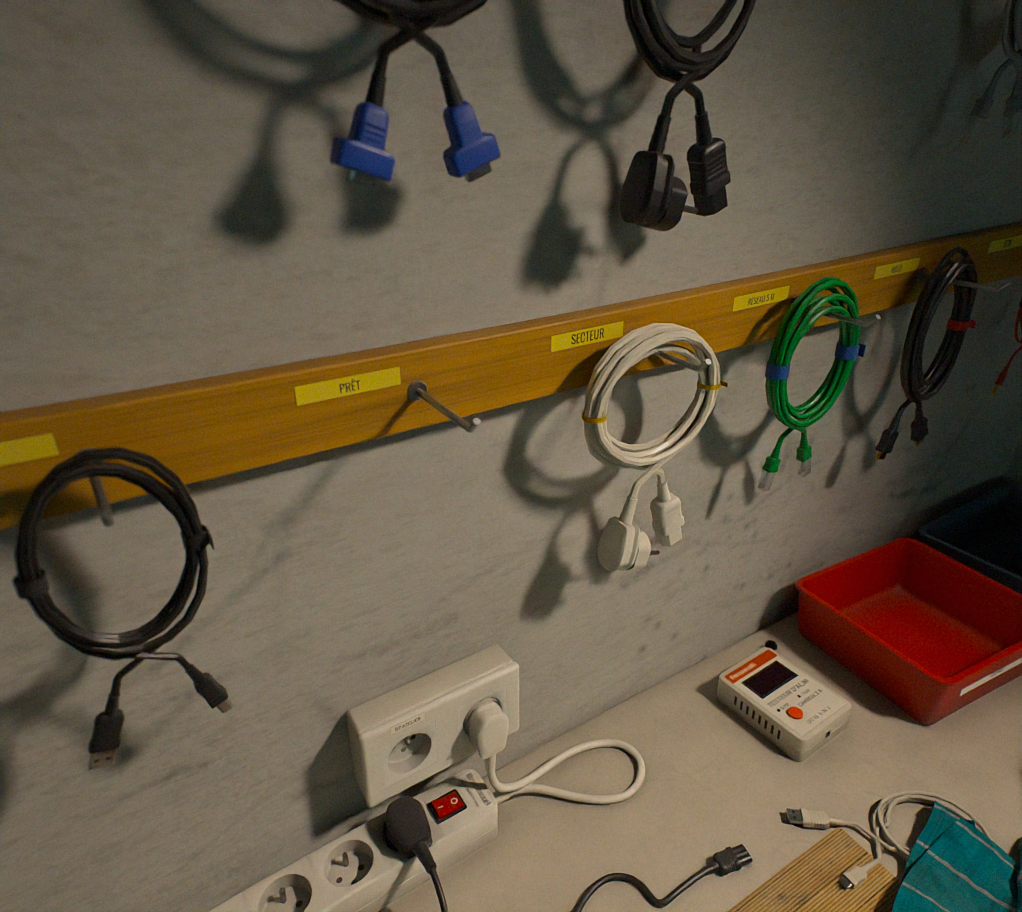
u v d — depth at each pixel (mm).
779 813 737
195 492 494
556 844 704
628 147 578
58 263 408
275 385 473
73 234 407
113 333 434
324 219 473
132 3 387
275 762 618
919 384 849
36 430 412
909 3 686
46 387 426
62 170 395
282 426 486
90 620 490
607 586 773
